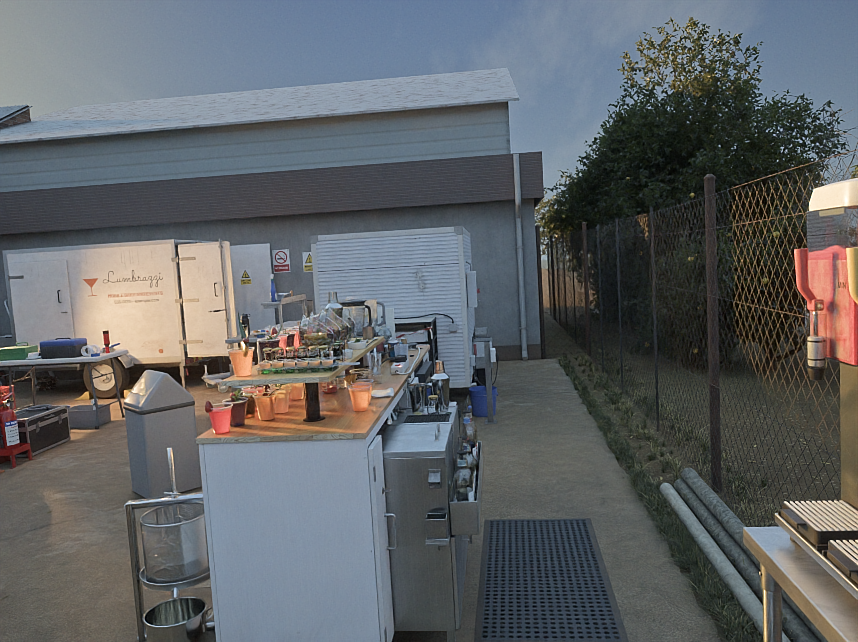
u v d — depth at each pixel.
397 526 2.594
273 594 2.452
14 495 4.958
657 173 10.209
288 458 2.399
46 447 6.226
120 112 13.051
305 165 10.352
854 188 1.255
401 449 2.608
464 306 6.312
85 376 8.685
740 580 2.927
